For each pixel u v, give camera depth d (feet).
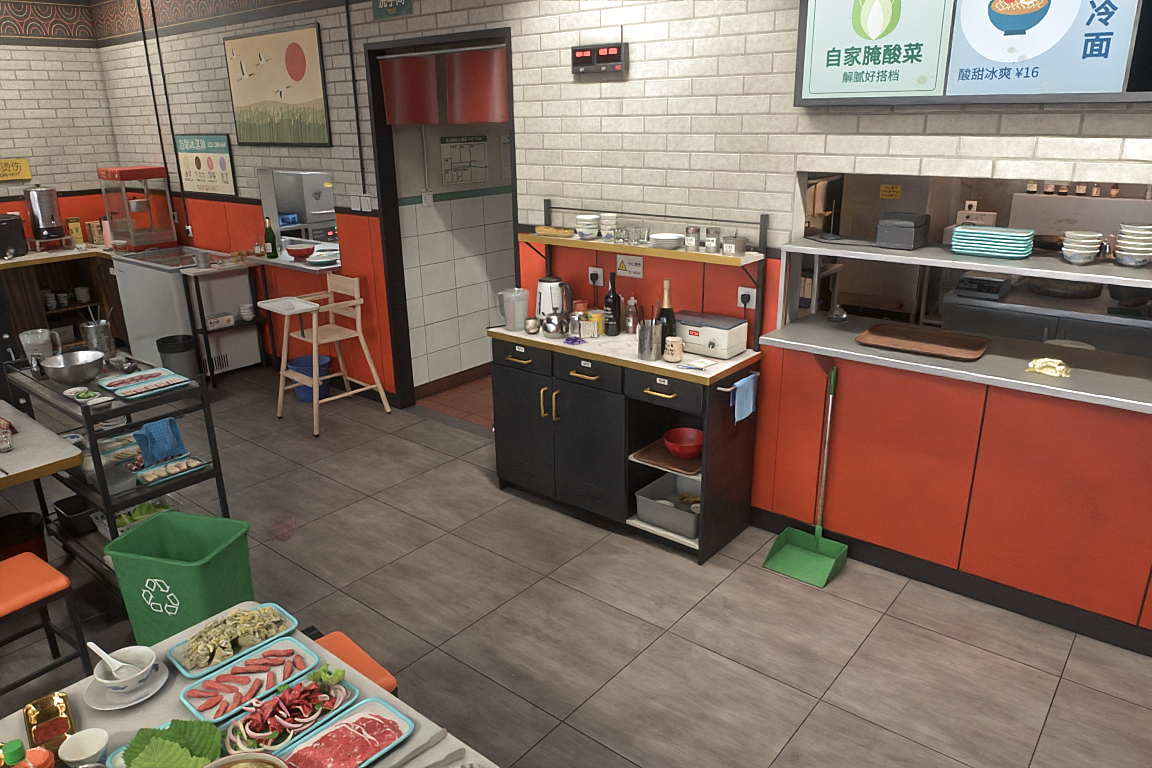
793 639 9.472
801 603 10.164
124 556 8.393
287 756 4.572
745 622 9.808
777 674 8.885
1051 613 9.589
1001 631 9.528
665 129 11.266
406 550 11.578
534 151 12.908
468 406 17.286
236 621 5.637
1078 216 19.901
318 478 13.945
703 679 8.830
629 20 11.174
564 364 11.635
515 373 12.353
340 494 13.338
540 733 8.095
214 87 18.626
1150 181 7.889
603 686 8.753
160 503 11.721
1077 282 14.769
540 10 12.101
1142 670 8.798
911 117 9.163
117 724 4.874
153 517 9.194
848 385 10.519
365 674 6.814
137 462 10.375
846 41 9.178
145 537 9.081
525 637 9.601
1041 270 8.435
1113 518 8.898
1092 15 7.651
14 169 21.010
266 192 18.659
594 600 10.311
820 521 11.142
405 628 9.809
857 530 10.986
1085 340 13.792
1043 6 7.885
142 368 10.756
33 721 4.864
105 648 9.493
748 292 11.070
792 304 10.924
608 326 11.959
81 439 11.098
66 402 9.489
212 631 5.488
